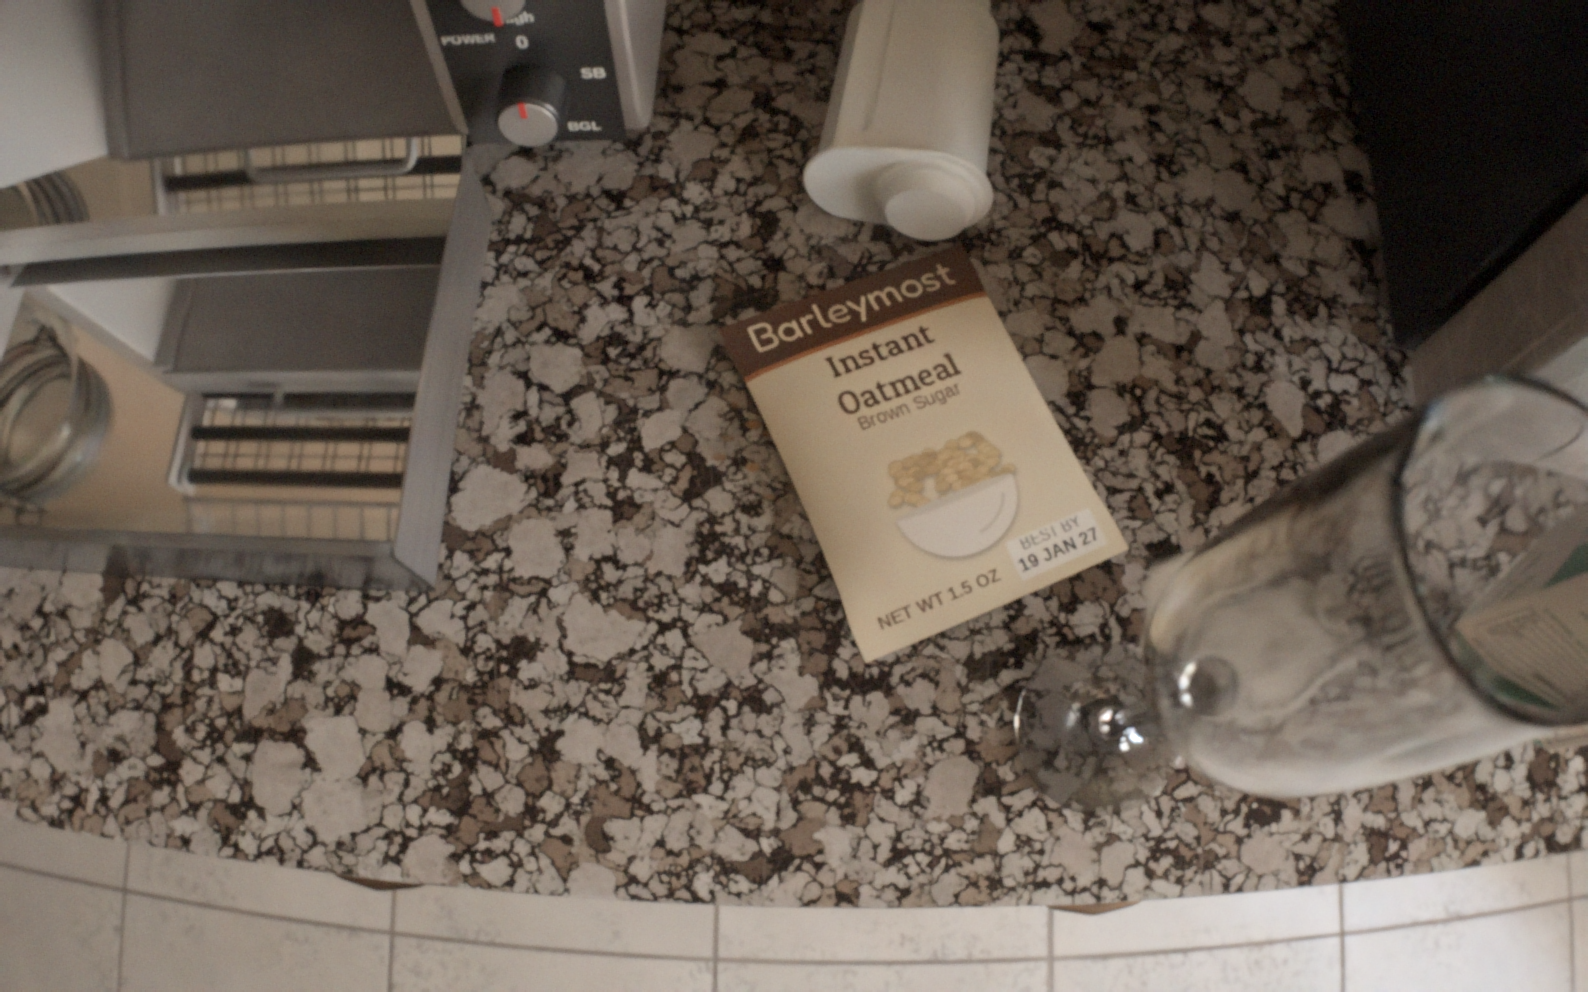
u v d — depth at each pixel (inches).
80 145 14.06
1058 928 44.40
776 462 13.78
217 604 13.05
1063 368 14.29
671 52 16.29
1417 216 12.90
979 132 13.98
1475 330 11.22
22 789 12.05
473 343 14.40
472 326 14.42
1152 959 43.78
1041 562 13.02
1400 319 13.25
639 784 12.34
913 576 12.86
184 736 12.41
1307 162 15.71
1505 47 10.56
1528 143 10.11
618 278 14.75
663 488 13.65
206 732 12.44
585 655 12.89
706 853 12.06
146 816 12.02
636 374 14.22
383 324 14.45
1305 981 43.12
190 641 12.86
